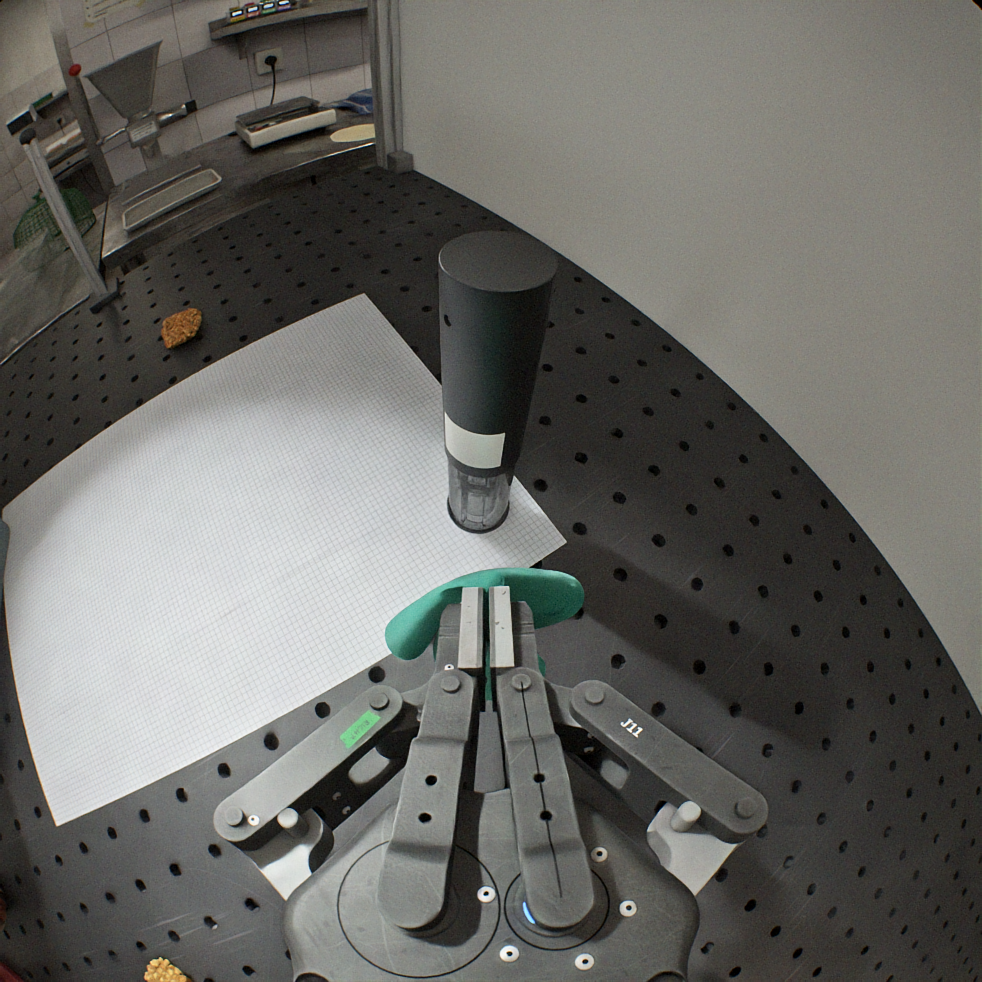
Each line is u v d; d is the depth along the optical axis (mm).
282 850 73
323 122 858
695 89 271
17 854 164
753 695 309
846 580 360
